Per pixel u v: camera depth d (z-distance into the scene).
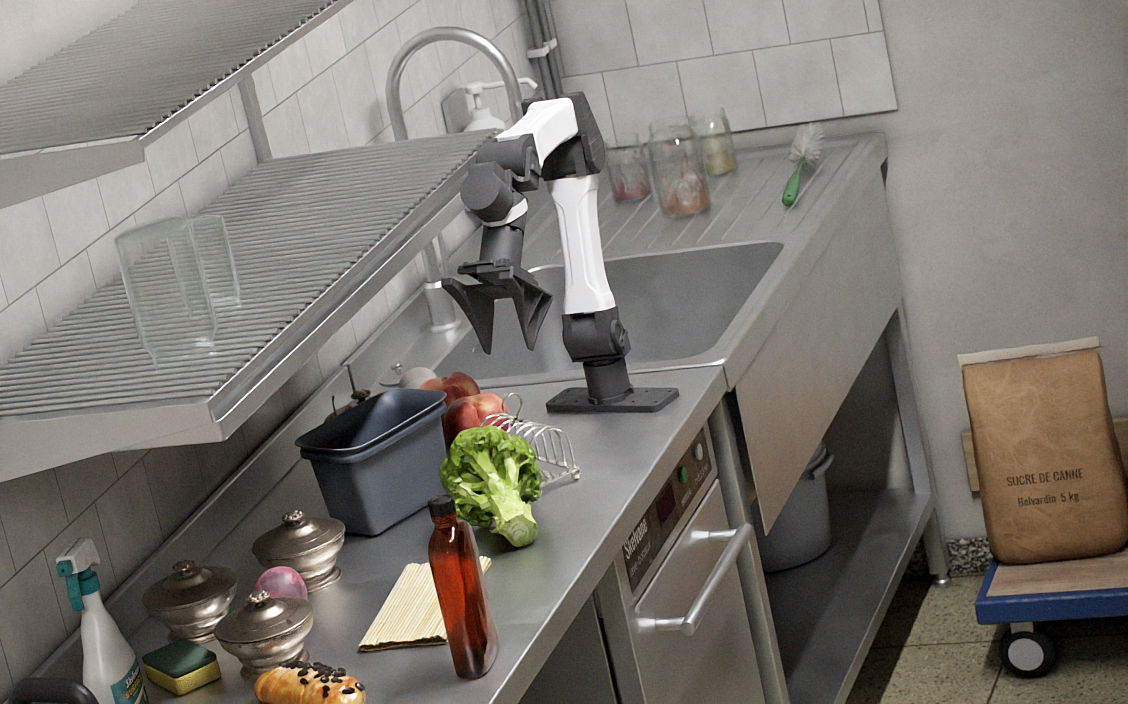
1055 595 5.094
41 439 3.418
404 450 4.026
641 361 5.071
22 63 3.808
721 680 4.333
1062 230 5.387
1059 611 5.092
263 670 3.623
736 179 5.352
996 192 5.405
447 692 3.460
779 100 5.483
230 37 3.663
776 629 5.146
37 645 3.687
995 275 5.462
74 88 3.567
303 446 3.999
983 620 5.148
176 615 3.758
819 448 5.383
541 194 5.457
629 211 5.314
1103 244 5.369
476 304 3.982
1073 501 5.157
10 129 3.434
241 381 3.406
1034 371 5.163
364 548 3.977
